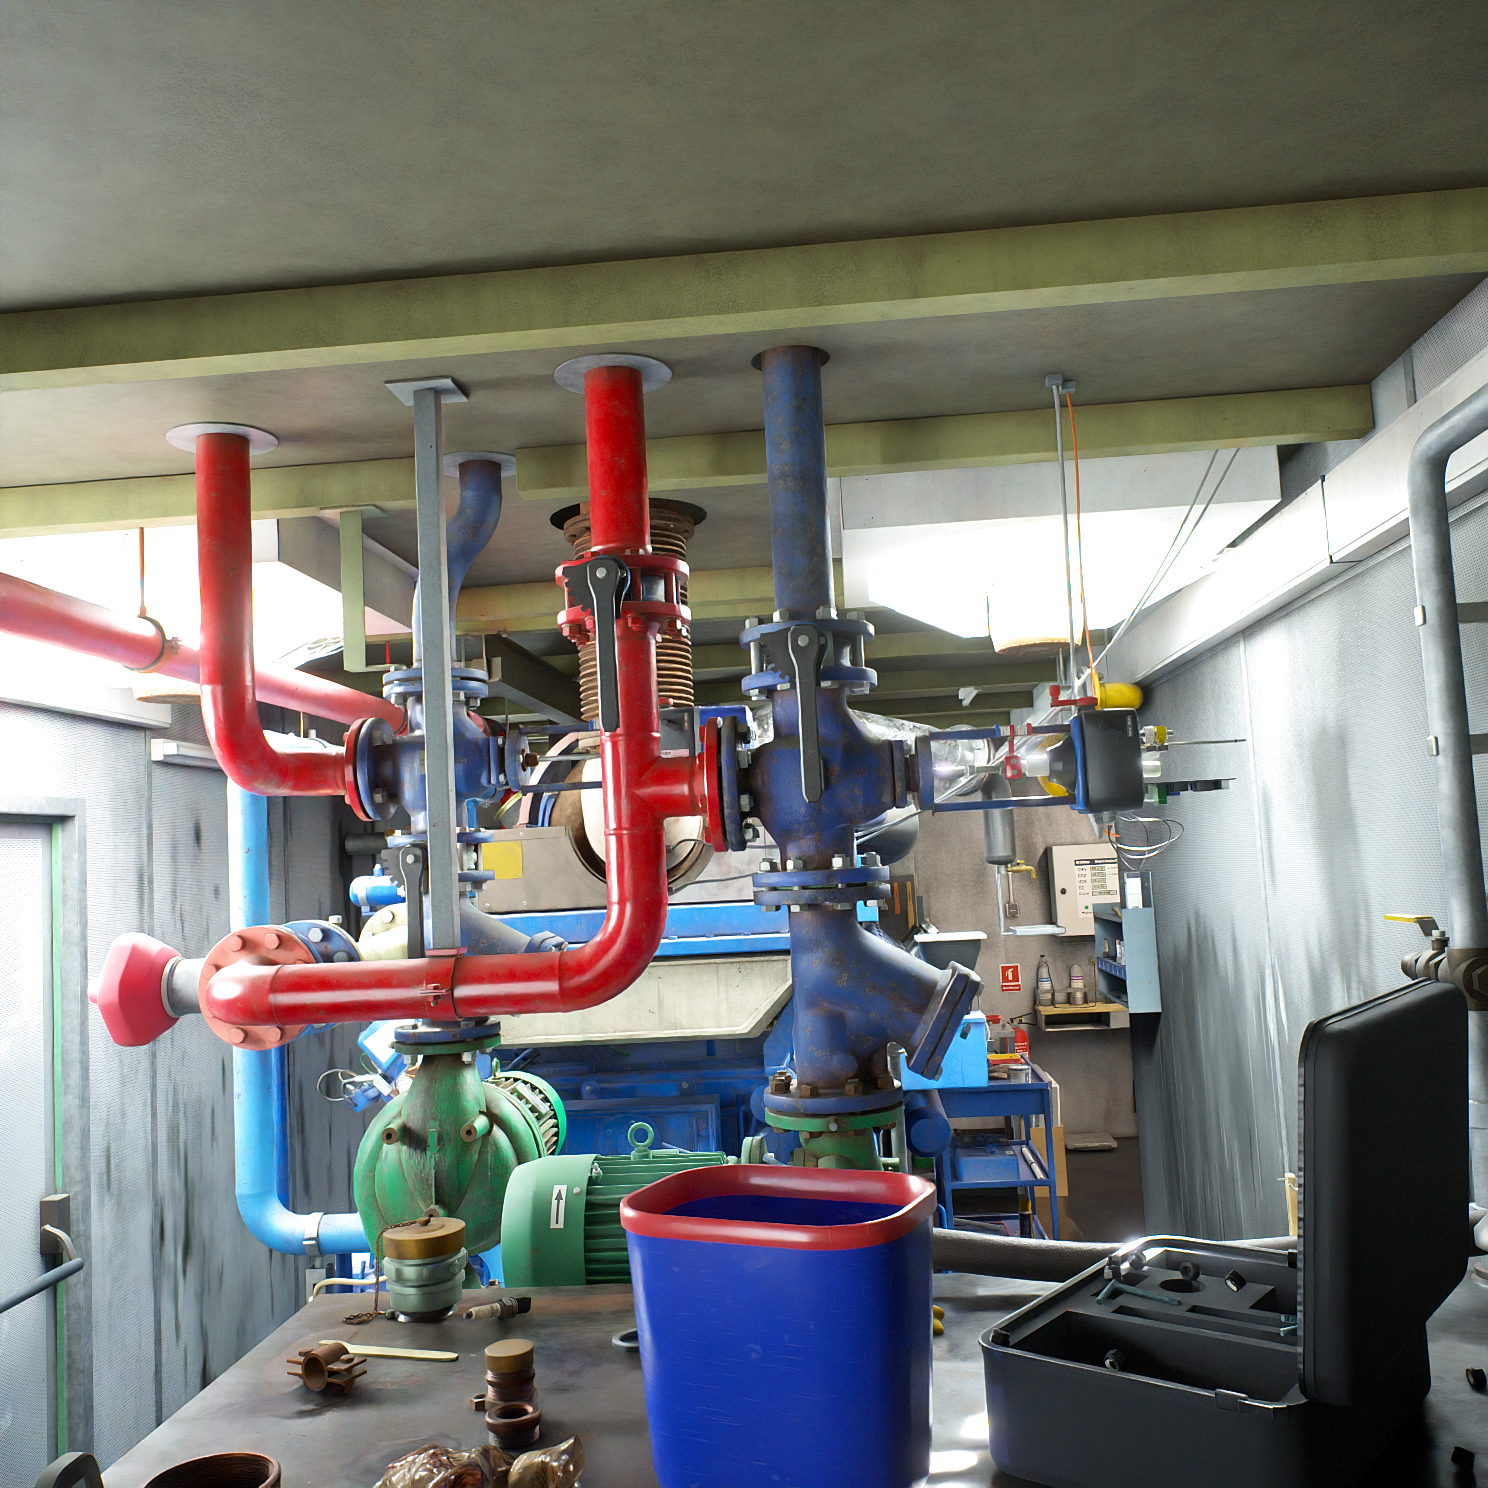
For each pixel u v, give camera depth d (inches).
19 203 57.70
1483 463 71.05
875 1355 41.20
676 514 111.65
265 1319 170.76
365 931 114.34
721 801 75.61
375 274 66.29
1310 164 60.39
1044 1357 44.00
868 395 87.61
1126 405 91.47
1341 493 90.58
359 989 77.77
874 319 67.19
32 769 128.79
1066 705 77.49
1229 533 108.48
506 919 117.58
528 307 66.33
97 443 88.81
